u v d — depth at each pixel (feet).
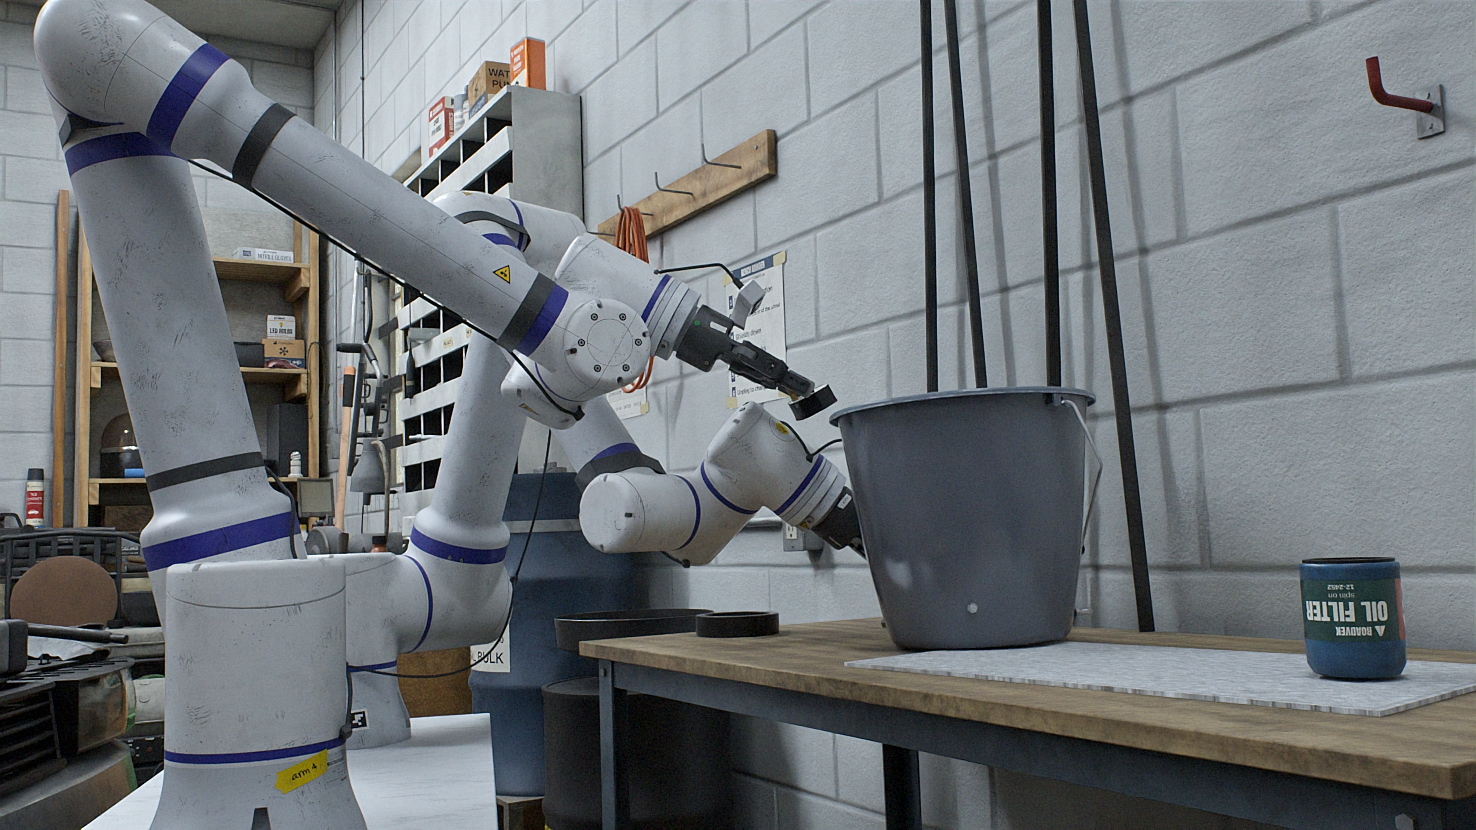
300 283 18.408
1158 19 5.178
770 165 7.739
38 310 17.741
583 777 7.280
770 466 5.205
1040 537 4.355
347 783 3.810
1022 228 5.854
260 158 4.030
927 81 6.287
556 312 4.375
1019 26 5.899
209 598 3.591
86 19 3.805
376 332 16.815
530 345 4.395
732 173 8.112
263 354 18.043
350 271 17.598
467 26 13.204
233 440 4.293
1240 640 4.530
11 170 17.746
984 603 4.327
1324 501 4.482
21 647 6.044
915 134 6.566
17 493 17.377
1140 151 5.247
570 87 10.696
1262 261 4.721
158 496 4.237
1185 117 5.052
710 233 8.486
